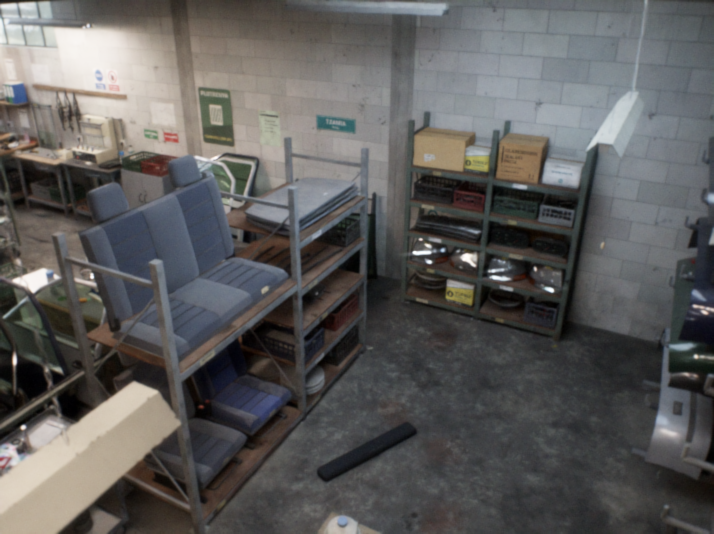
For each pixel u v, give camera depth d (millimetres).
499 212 5749
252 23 6698
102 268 3288
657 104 5101
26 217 8933
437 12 4783
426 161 5876
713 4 4634
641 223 5546
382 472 4424
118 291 3531
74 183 9127
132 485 4315
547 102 5530
